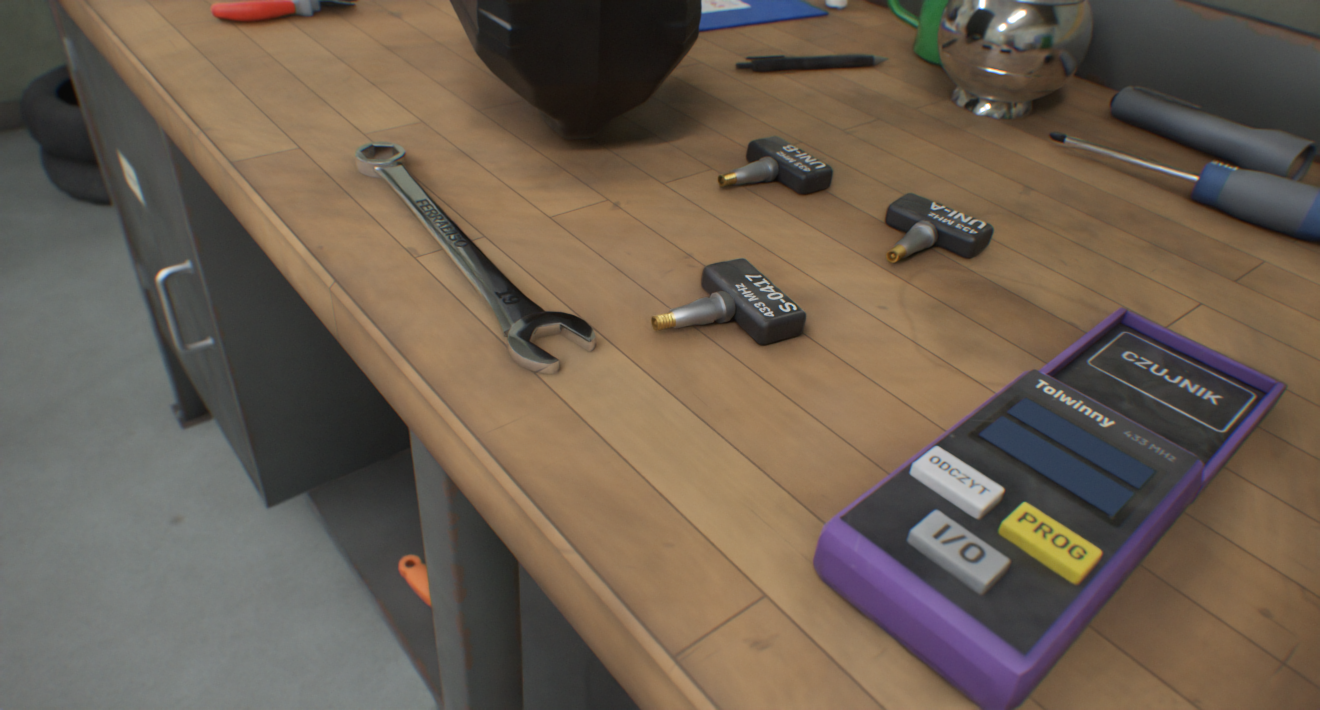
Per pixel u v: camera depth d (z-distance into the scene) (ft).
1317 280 1.710
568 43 1.644
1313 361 1.486
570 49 1.652
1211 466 1.190
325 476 4.120
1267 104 2.217
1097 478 1.075
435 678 3.348
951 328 1.483
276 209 1.628
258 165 1.759
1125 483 1.075
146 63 2.131
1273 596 1.074
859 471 1.193
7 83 8.109
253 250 3.333
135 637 4.218
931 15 2.494
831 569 0.999
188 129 1.908
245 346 3.516
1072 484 1.063
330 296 1.472
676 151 1.957
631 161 1.900
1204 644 1.010
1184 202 1.945
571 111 1.773
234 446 4.177
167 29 2.324
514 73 1.662
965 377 1.377
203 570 4.548
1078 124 2.270
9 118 8.235
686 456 1.190
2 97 8.140
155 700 3.977
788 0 2.942
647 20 1.667
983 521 1.007
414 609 3.583
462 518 1.840
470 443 1.189
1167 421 1.296
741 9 2.819
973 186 1.929
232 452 5.220
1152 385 1.364
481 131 1.964
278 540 4.735
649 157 1.922
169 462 5.121
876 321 1.482
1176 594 1.065
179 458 5.151
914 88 2.390
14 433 5.212
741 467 1.182
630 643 0.988
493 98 2.118
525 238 1.611
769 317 1.379
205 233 3.185
